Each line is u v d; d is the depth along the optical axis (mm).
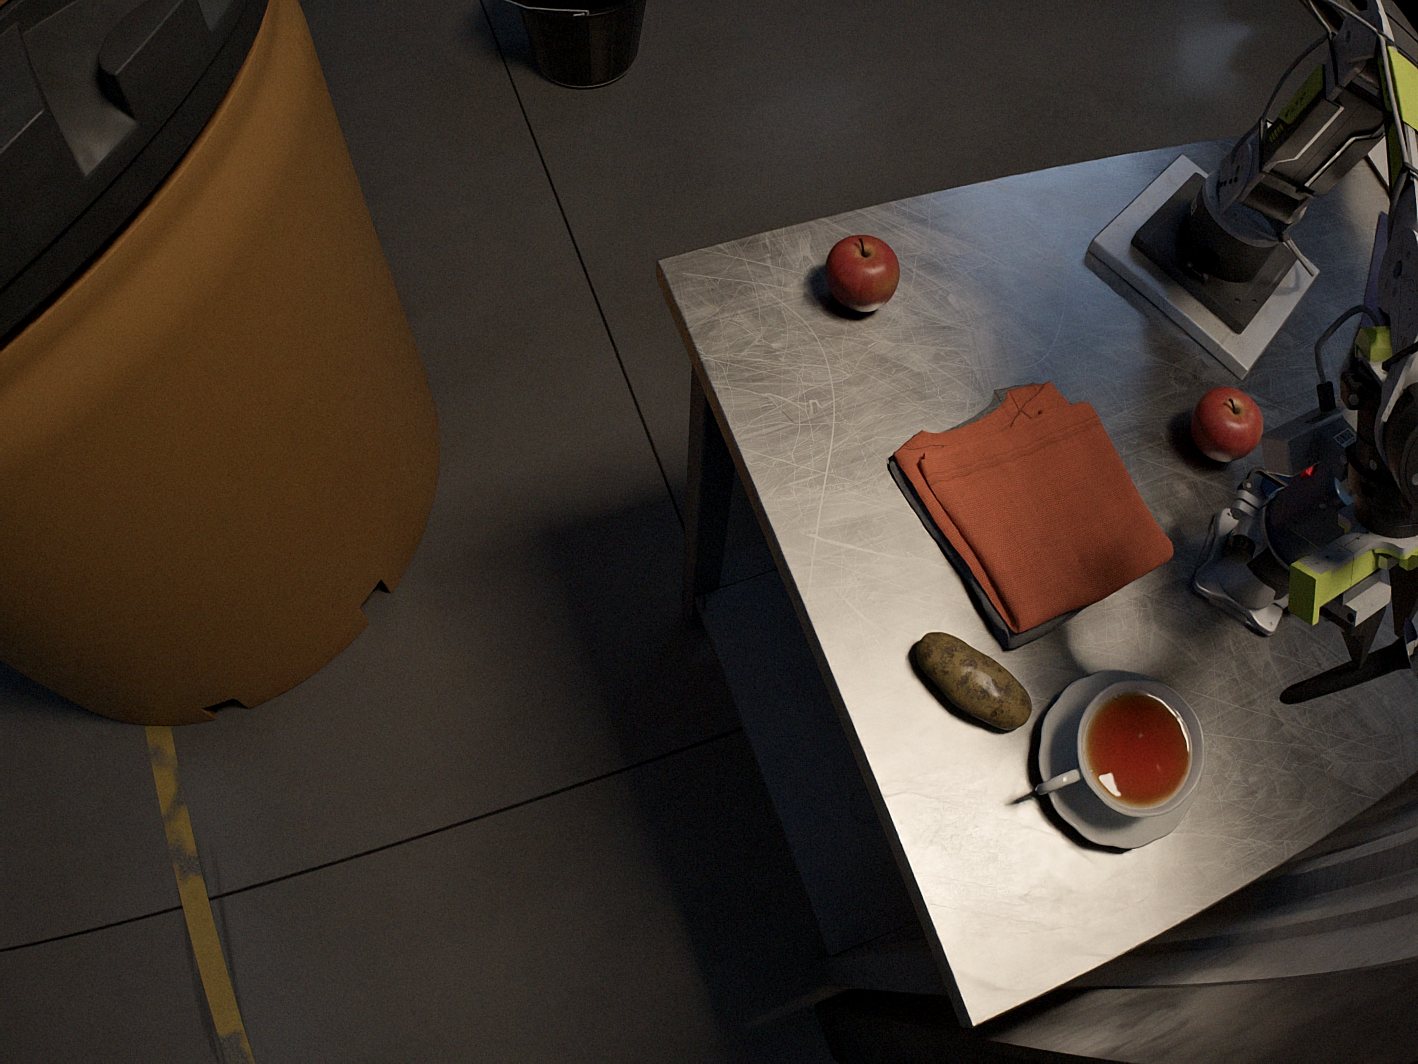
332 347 1269
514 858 1605
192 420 1059
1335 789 770
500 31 2300
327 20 2324
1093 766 726
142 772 1628
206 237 945
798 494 858
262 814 1613
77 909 1529
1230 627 824
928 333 923
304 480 1327
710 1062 1493
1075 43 2362
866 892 1427
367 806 1627
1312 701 800
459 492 1840
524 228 2065
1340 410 584
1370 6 513
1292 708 797
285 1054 1467
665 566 1797
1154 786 721
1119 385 910
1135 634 820
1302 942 576
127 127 763
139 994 1483
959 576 835
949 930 730
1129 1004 588
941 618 821
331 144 1182
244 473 1198
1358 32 543
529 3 1970
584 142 2159
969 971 718
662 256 2045
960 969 719
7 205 683
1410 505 459
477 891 1583
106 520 1057
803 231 962
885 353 913
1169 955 784
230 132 936
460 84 2227
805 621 826
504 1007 1516
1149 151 1029
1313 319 954
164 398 999
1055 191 997
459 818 1626
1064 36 2370
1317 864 712
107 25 758
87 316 865
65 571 1086
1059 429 865
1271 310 932
